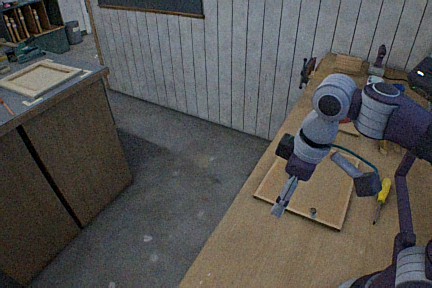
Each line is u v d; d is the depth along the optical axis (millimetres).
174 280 1349
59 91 1134
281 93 2025
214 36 1972
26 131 1044
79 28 4046
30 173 1110
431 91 434
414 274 305
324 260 601
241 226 665
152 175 1939
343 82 261
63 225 1368
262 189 749
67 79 1213
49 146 1178
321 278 565
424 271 303
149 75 2499
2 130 917
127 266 1379
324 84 260
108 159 1598
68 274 1289
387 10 1402
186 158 2108
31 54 1431
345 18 1530
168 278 1354
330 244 636
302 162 319
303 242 638
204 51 2087
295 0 1588
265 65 1944
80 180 1422
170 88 2481
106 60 2643
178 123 2464
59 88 1156
